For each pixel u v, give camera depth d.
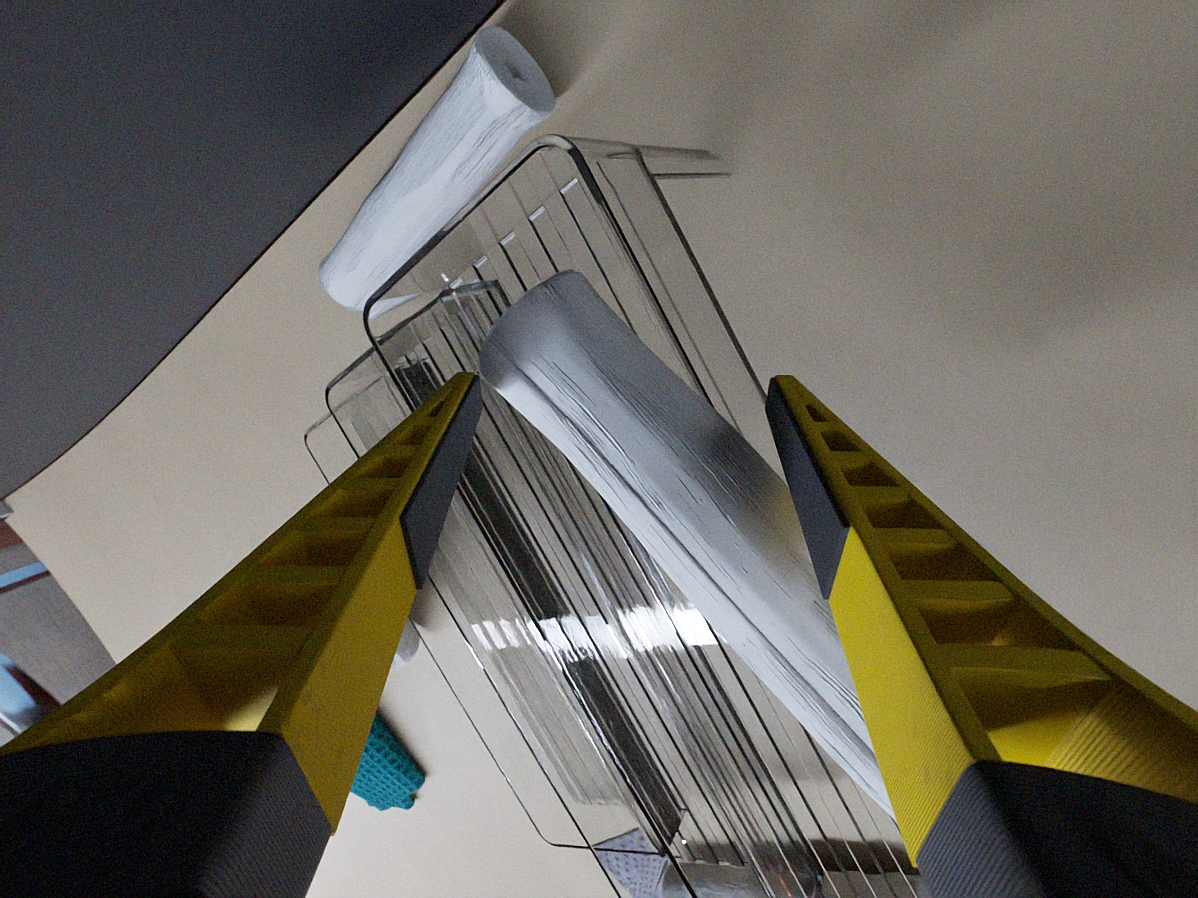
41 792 0.060
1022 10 0.176
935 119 0.190
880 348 0.221
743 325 0.243
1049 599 0.223
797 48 0.201
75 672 2.072
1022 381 0.203
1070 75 0.176
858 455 0.108
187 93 0.221
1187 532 0.199
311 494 0.447
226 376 0.448
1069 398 0.198
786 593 0.119
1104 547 0.209
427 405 0.126
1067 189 0.182
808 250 0.222
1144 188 0.176
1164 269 0.180
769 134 0.214
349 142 0.297
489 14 0.447
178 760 0.060
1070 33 0.174
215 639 0.073
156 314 0.394
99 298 0.342
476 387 0.139
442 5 0.232
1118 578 0.211
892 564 0.083
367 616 0.083
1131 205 0.178
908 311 0.213
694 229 0.239
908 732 0.072
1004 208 0.189
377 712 0.518
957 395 0.214
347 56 0.235
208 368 0.457
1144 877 0.053
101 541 0.705
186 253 0.332
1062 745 0.075
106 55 0.201
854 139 0.202
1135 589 0.210
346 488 0.101
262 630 0.074
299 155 0.288
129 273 0.327
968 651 0.070
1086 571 0.214
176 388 0.493
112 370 0.463
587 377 0.128
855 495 0.098
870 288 0.216
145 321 0.398
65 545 0.761
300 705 0.066
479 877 0.535
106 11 0.190
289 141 0.273
